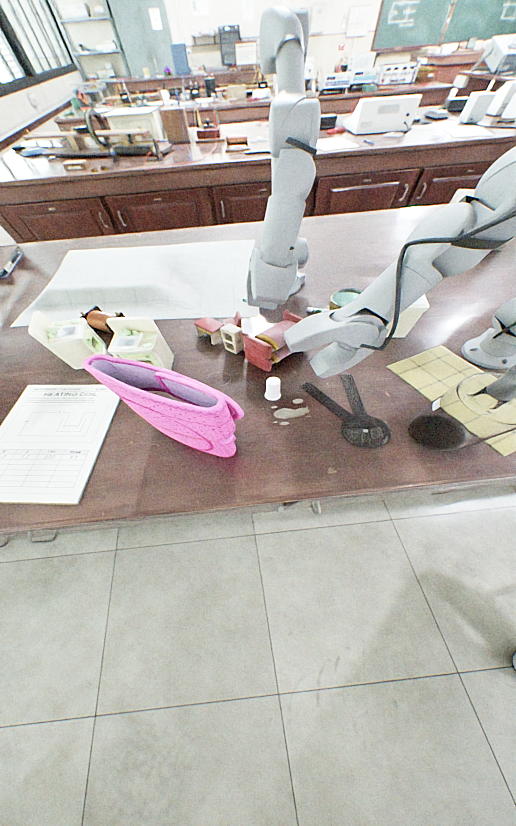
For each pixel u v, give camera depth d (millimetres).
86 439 472
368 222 929
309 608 988
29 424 497
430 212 952
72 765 800
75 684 900
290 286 486
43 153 1643
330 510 1183
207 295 715
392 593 1002
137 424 489
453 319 614
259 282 473
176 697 871
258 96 2632
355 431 459
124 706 865
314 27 4965
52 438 477
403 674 877
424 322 613
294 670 895
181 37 4960
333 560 1072
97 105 2941
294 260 490
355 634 940
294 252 606
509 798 730
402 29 5116
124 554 1120
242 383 533
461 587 1003
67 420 498
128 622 989
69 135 1567
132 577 1071
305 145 393
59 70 4322
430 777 756
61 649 954
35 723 853
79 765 799
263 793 754
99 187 1510
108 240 944
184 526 1173
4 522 399
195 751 804
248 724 830
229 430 299
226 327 526
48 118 3732
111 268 741
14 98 3110
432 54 4468
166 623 982
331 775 766
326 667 895
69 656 942
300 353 574
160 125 1641
